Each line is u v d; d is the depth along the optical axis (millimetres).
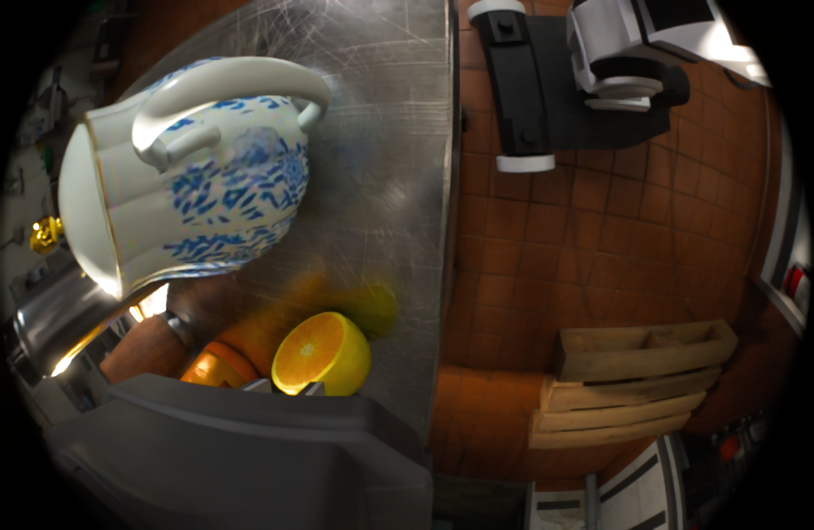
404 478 54
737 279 718
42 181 802
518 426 1534
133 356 266
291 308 259
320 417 62
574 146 715
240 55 163
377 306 227
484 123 915
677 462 858
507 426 1556
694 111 571
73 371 1193
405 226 192
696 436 1180
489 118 902
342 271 222
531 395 1388
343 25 140
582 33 274
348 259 216
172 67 180
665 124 560
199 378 280
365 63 150
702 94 512
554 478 1783
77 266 119
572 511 1440
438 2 120
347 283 226
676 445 1032
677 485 695
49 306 81
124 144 65
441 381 1508
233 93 50
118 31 977
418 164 171
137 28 984
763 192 477
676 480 735
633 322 1040
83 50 666
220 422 52
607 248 958
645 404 996
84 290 120
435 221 184
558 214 973
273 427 54
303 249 224
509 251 1093
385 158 175
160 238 91
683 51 132
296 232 219
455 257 1170
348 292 230
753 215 563
